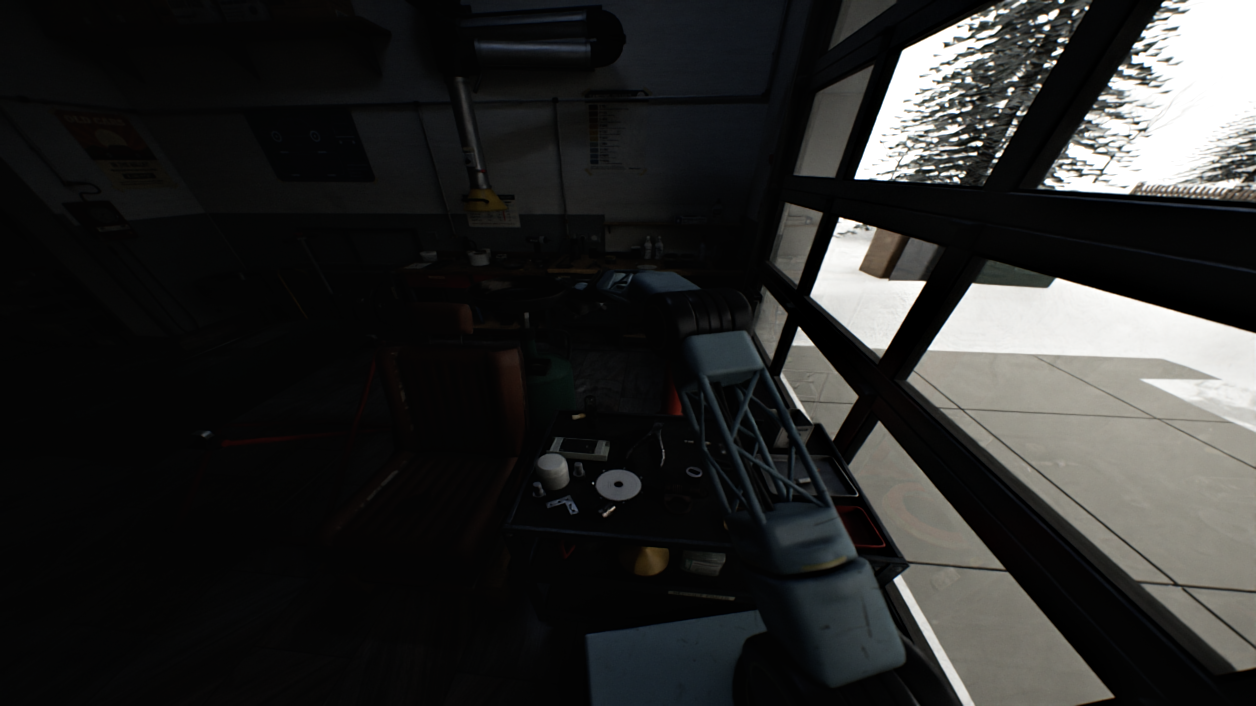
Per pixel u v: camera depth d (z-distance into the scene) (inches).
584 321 121.93
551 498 35.56
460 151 111.95
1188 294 16.66
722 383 18.96
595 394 103.75
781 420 16.52
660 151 106.73
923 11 35.78
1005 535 24.20
